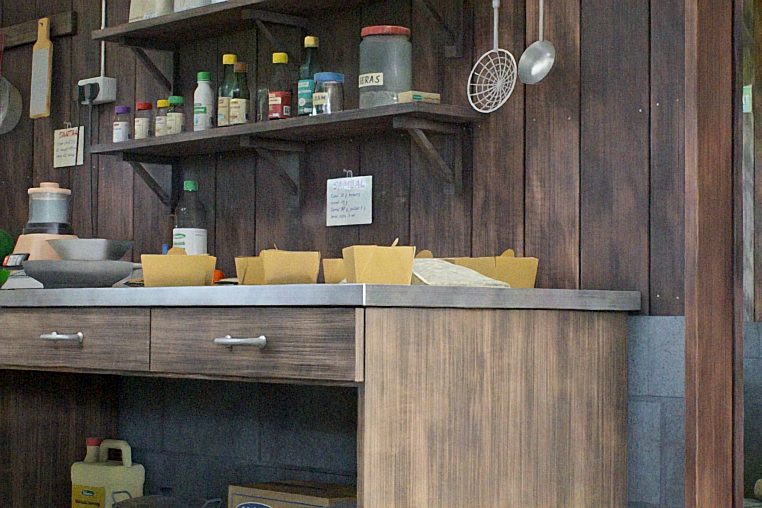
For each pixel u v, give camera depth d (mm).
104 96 4399
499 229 3358
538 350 2925
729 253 3050
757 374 7016
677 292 3019
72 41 4601
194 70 4165
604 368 3046
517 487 2879
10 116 4721
